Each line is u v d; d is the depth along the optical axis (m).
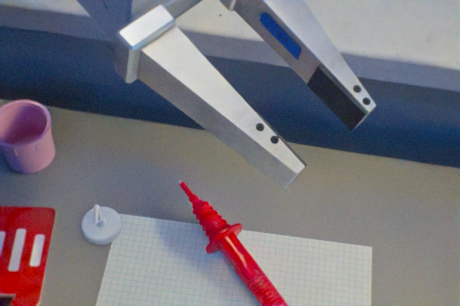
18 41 0.635
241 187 0.605
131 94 0.672
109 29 0.347
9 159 0.590
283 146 0.310
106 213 0.576
